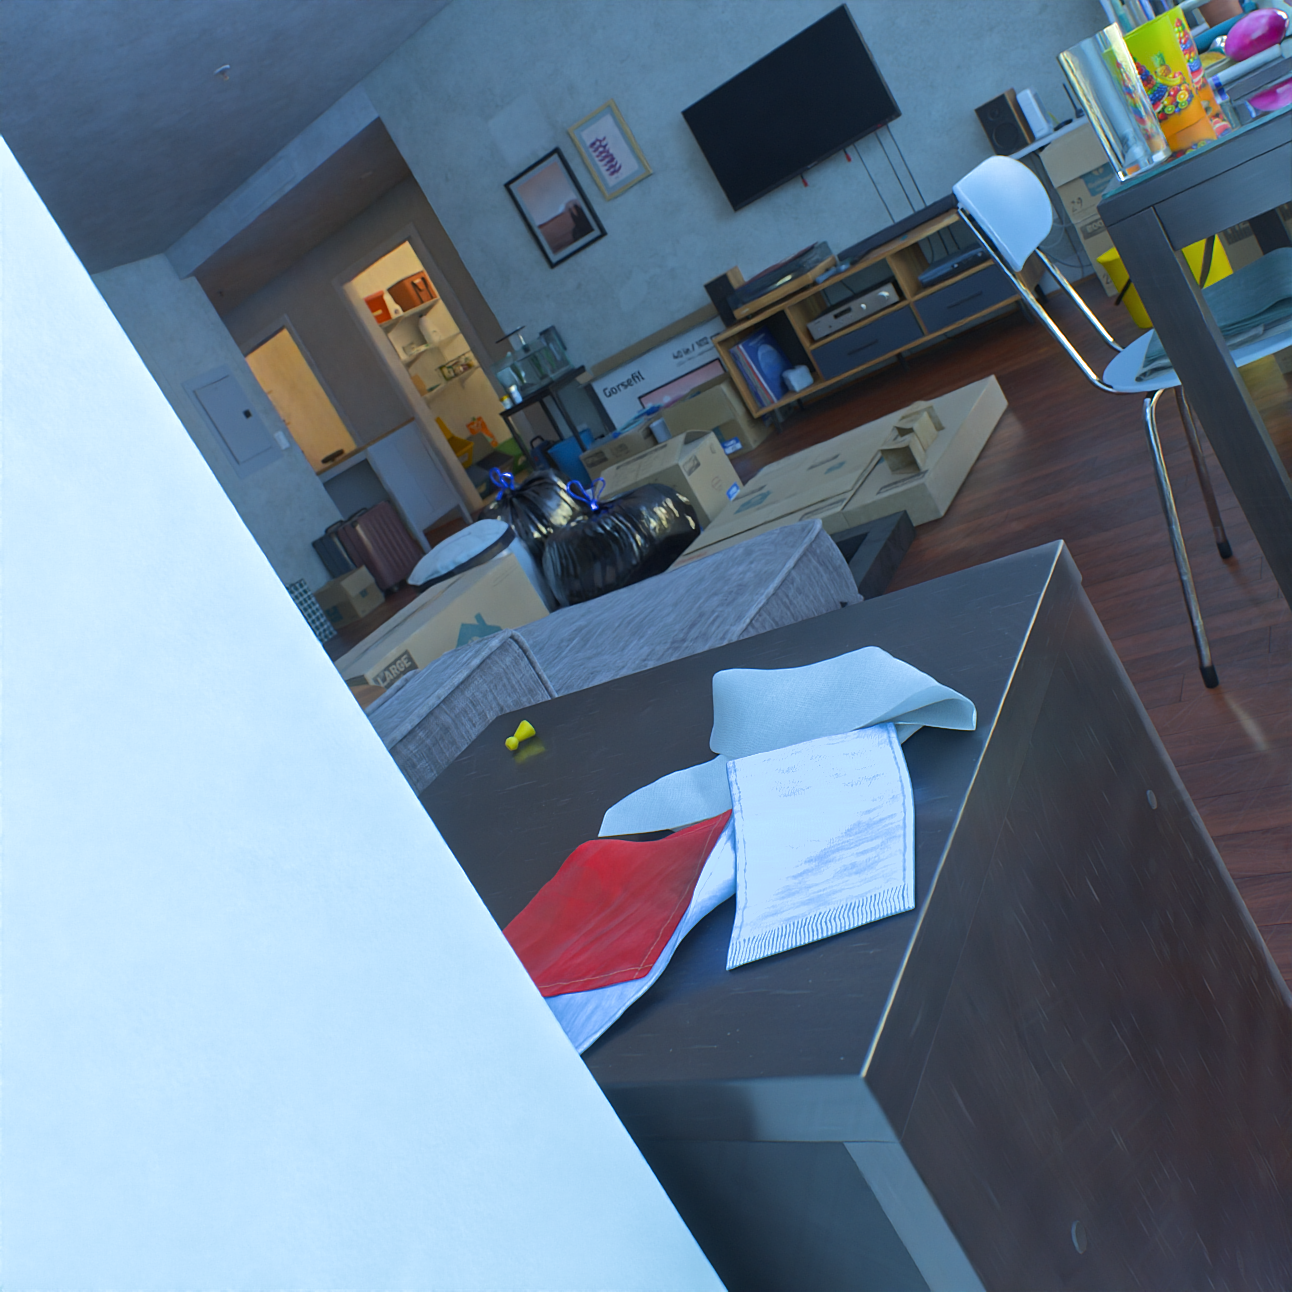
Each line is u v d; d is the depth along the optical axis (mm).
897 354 5223
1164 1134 598
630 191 5840
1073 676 713
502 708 1220
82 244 6385
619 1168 438
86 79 4384
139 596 370
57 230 391
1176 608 2016
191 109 5308
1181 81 1379
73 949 321
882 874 526
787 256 5595
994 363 4472
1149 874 700
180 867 351
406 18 5745
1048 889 590
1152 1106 598
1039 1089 517
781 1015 476
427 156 6315
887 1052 437
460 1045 404
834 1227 470
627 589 2064
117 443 382
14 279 373
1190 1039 664
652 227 5863
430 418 9373
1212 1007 706
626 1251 428
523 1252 396
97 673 352
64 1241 297
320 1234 346
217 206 7167
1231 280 1794
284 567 7451
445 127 6190
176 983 339
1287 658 1710
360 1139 366
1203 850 788
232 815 369
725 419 5450
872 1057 429
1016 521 2805
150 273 7422
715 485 4289
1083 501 2696
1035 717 644
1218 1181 629
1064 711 684
